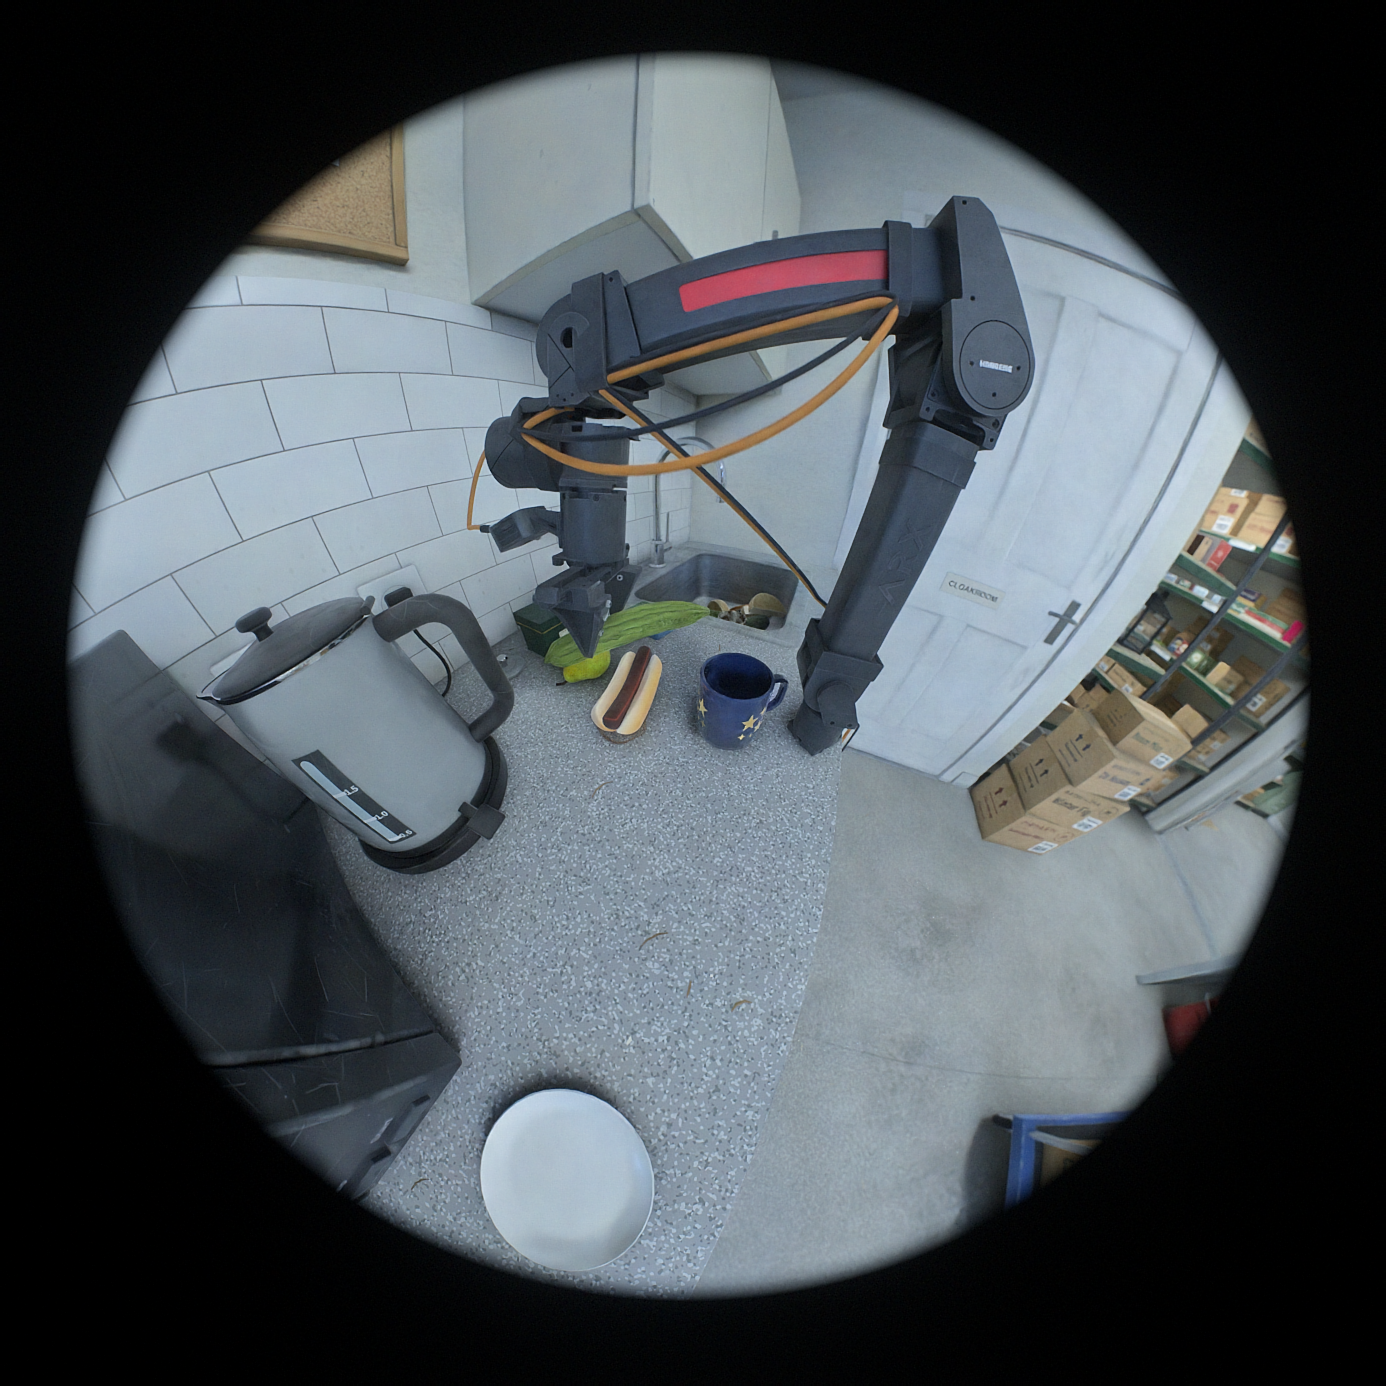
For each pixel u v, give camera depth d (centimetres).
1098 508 39.5
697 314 10.1
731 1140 7.0
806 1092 38.3
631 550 77.3
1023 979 46.6
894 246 5.5
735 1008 13.6
